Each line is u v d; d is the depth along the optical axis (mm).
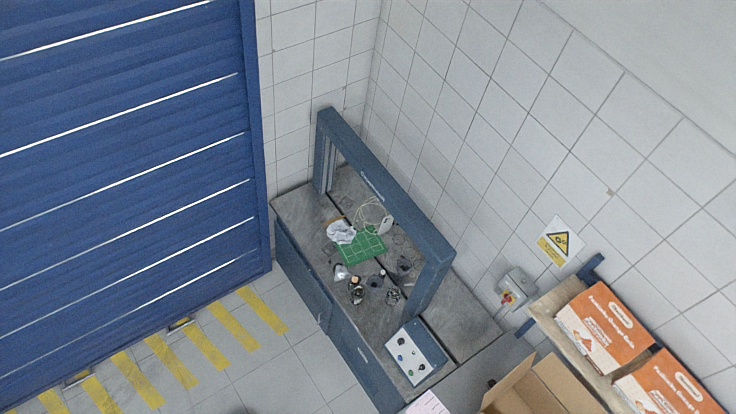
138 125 1896
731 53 1191
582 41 1500
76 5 1459
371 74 2548
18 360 2502
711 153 1327
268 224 2907
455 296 2575
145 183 2128
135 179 2082
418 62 2192
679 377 1531
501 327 2557
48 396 2804
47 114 1650
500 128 1948
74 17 1482
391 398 2551
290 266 3034
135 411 2817
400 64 2307
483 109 1981
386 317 2469
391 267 2623
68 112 1695
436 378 2333
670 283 1607
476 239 2406
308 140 2675
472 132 2095
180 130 2039
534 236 2053
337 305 2633
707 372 1634
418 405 2188
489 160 2082
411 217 2099
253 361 3046
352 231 2681
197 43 1787
